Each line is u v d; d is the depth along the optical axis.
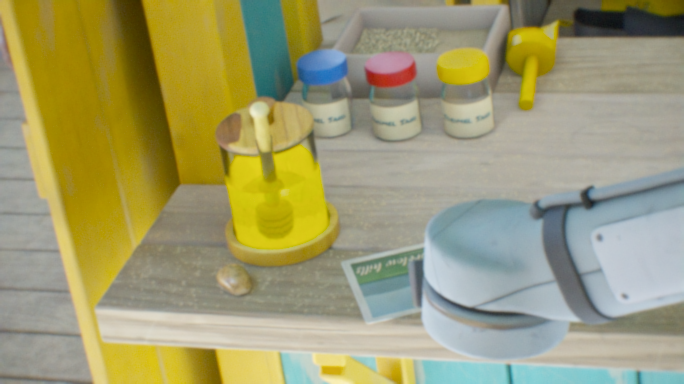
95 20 1.609
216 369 1.912
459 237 0.999
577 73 1.792
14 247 3.522
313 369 1.780
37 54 1.507
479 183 1.620
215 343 1.508
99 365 1.647
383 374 1.719
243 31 1.669
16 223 3.610
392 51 1.835
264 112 1.457
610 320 0.966
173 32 1.617
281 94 1.896
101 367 1.649
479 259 0.978
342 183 1.657
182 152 1.685
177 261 1.574
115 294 1.539
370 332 1.453
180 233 1.617
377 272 1.507
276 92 1.881
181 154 1.687
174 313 1.503
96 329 1.633
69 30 1.560
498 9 1.845
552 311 0.973
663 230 0.910
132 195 1.697
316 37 1.942
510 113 1.735
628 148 1.639
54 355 3.153
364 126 1.755
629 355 1.391
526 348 0.997
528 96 1.727
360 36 1.889
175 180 1.791
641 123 1.678
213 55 1.618
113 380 1.671
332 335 1.467
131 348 1.706
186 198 1.675
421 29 1.874
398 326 1.442
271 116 1.516
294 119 1.524
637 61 1.797
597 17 2.940
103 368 1.651
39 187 1.581
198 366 1.865
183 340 1.516
